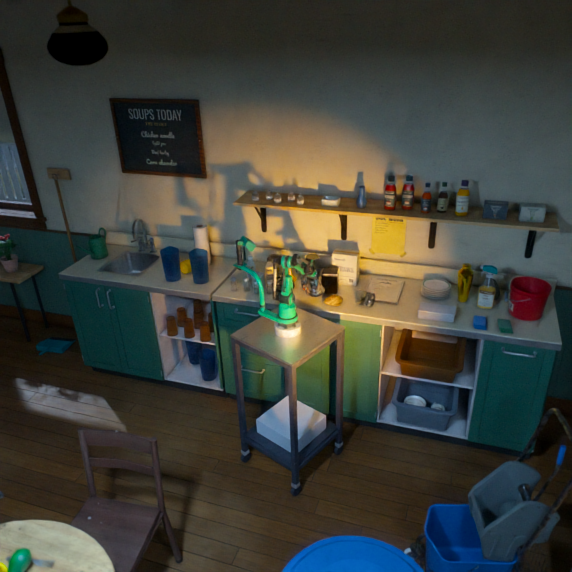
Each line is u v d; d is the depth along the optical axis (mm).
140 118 3681
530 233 3197
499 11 2746
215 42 3289
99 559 1988
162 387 4093
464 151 3111
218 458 3434
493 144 3044
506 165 3073
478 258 3377
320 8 3011
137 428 3704
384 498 3114
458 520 2598
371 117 3193
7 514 3109
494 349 3000
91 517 2508
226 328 3557
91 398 4007
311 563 1956
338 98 3205
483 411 3211
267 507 3088
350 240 3606
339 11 2986
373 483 3213
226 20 3207
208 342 3716
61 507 3140
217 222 3882
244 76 3327
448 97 3008
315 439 3239
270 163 3538
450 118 3054
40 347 4572
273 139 3455
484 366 3061
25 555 1925
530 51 2782
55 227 4413
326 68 3148
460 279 3171
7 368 4382
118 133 3786
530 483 2397
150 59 3476
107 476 3335
